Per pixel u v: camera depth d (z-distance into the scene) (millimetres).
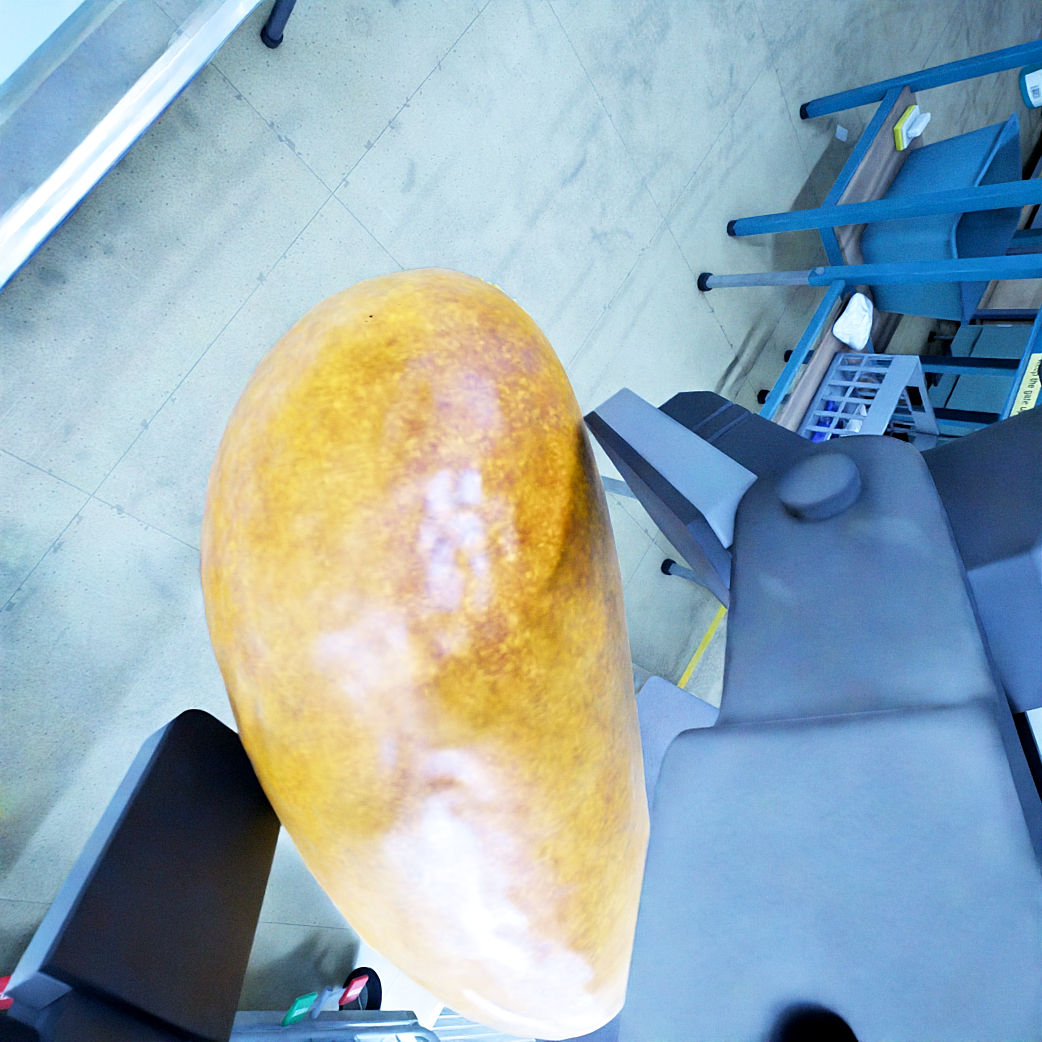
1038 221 2744
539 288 1288
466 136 1105
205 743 88
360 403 68
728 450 59
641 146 1375
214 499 75
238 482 72
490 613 66
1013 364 1506
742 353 1813
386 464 65
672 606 1889
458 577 65
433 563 64
